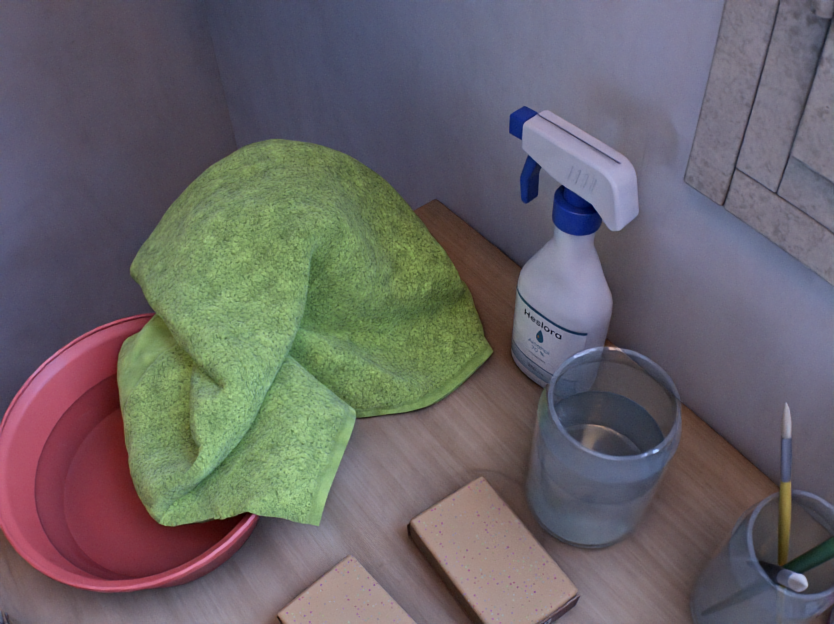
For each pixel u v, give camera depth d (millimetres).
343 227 541
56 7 933
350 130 881
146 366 511
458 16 600
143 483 471
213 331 484
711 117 426
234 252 520
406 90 729
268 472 455
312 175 563
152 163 1199
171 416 502
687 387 591
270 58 974
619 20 462
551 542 507
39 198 1095
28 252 1136
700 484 530
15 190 1058
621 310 618
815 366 461
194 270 514
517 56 566
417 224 615
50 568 424
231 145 1284
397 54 709
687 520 511
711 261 502
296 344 548
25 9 904
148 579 421
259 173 561
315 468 461
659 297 568
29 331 1225
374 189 603
